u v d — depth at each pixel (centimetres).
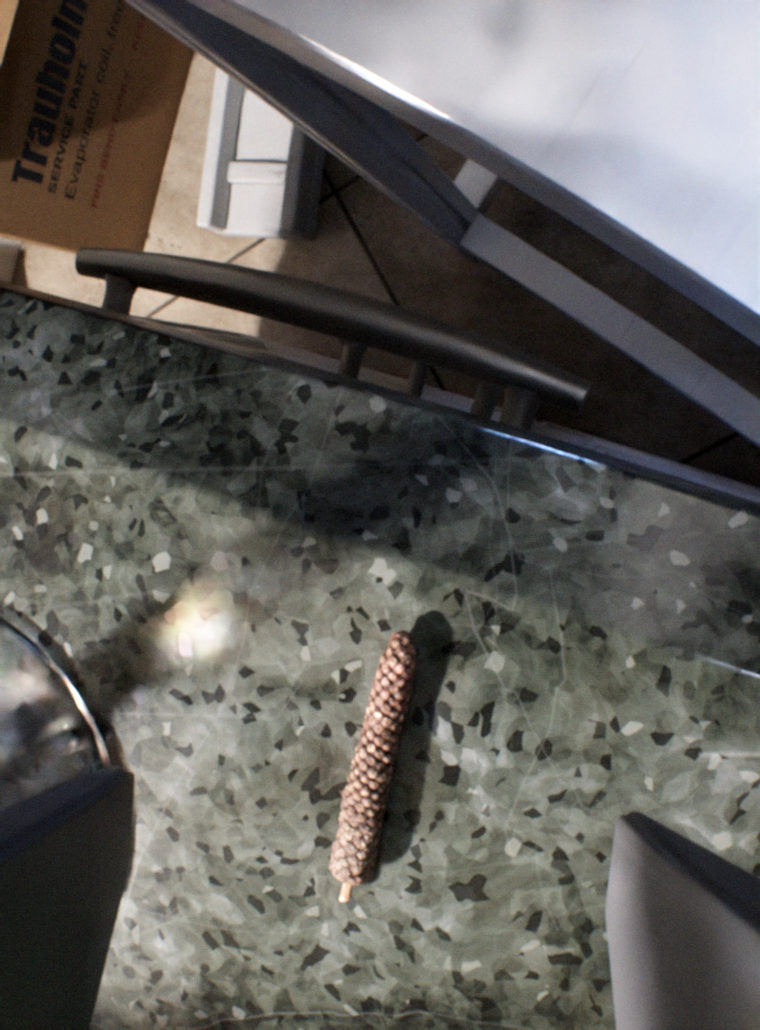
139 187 109.0
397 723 14.6
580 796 14.3
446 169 103.5
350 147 56.8
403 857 15.3
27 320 17.3
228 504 15.4
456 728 14.8
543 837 14.6
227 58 40.1
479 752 14.7
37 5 81.5
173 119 110.9
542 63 20.1
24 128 86.3
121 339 16.9
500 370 25.1
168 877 16.6
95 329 17.1
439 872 15.1
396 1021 15.7
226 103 102.4
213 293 27.1
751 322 20.2
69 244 99.7
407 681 14.4
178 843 16.4
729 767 13.7
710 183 19.5
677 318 98.5
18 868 6.8
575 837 14.4
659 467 77.4
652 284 98.8
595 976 14.6
